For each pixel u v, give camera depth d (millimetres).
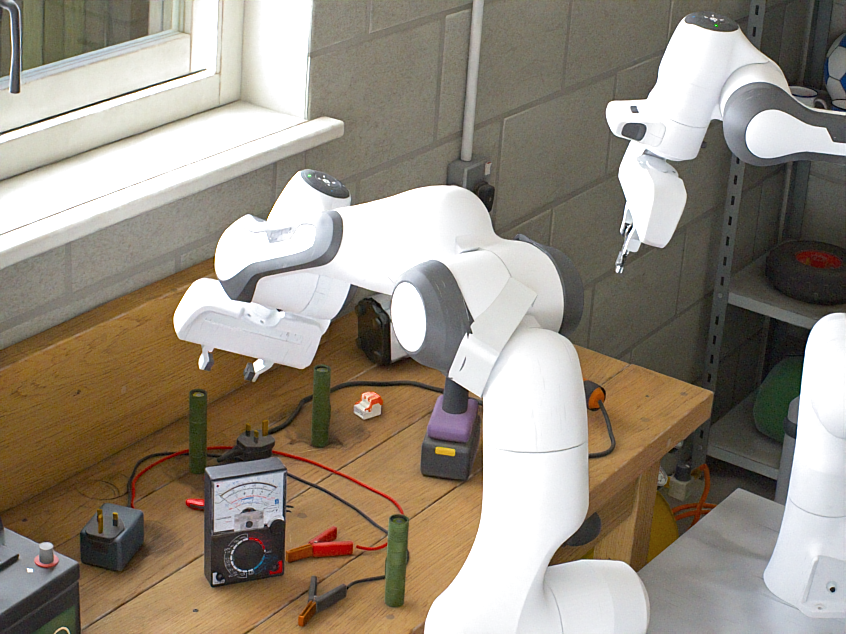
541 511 1765
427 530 2336
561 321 1858
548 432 1755
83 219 2257
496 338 1769
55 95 2432
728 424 4549
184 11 2658
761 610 2536
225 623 2083
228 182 2582
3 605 1785
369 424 2594
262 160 2567
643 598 1851
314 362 2764
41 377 2250
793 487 2542
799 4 4442
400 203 1910
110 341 2358
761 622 2507
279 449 2494
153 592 2124
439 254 1862
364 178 2905
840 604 2552
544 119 3401
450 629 1759
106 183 2381
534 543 1767
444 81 3043
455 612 1765
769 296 4288
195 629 2064
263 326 2270
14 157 2360
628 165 2402
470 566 1794
